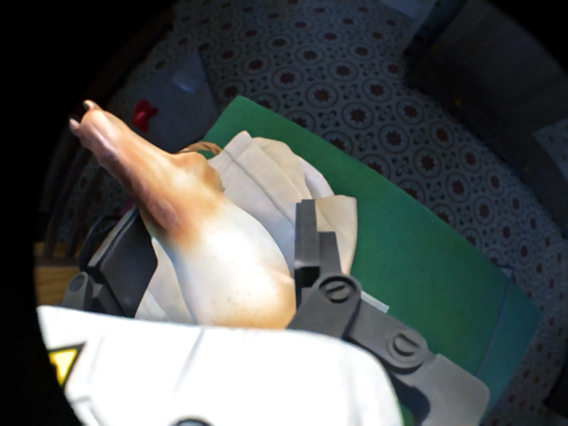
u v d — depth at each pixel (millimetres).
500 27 498
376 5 1174
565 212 1126
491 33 554
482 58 704
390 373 61
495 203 1298
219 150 298
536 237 1355
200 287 95
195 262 96
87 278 63
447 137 1248
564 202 1067
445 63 859
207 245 97
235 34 1073
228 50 1076
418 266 450
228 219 106
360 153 1189
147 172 85
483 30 566
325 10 1134
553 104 635
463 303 465
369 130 1192
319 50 1143
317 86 1151
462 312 465
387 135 1204
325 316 63
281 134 413
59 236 959
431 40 1229
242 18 1069
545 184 1094
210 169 126
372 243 438
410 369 59
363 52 1175
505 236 1314
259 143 304
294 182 296
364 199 434
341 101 1169
